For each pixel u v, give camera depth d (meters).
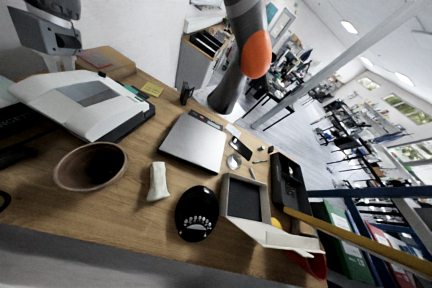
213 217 0.326
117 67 0.430
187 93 0.489
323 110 7.190
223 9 2.147
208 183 0.415
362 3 2.672
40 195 0.235
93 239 0.238
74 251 0.283
